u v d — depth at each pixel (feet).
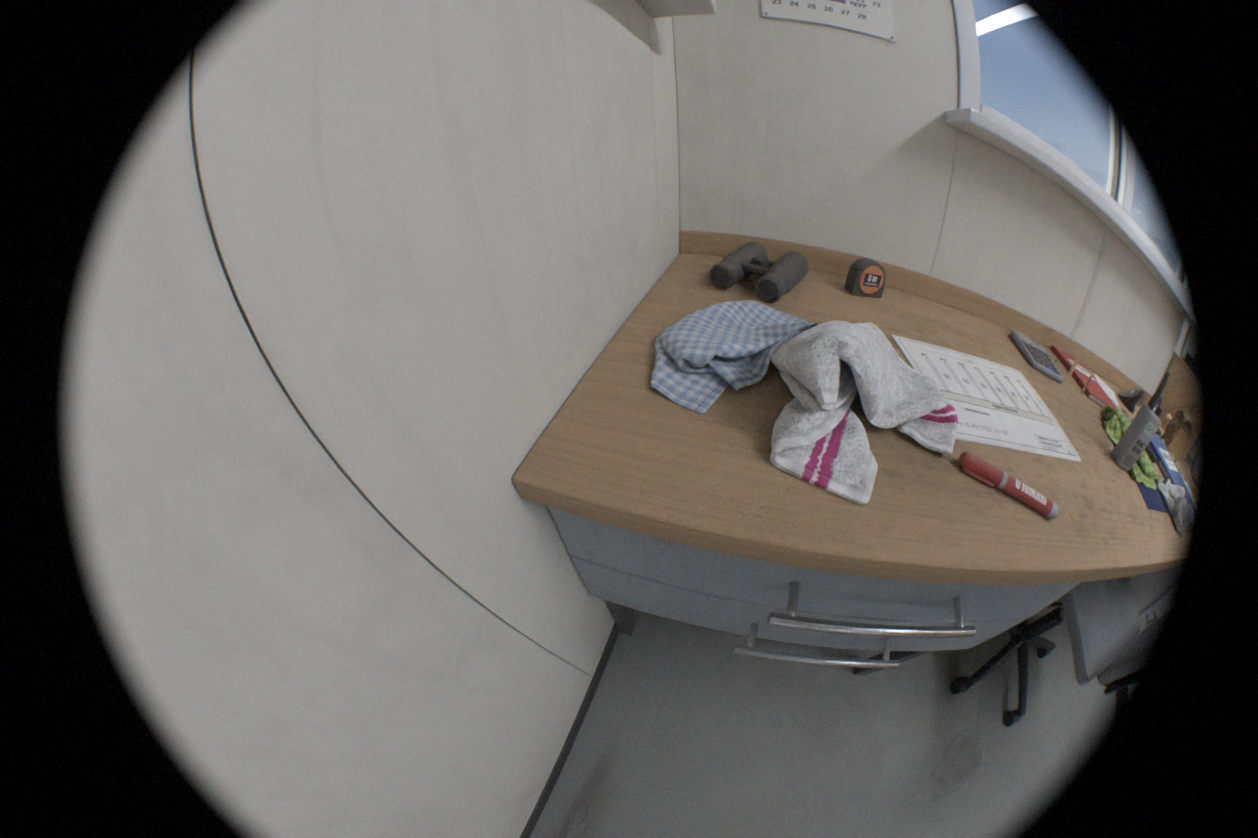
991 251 1.262
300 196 0.228
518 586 0.946
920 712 1.497
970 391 0.952
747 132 1.524
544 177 0.690
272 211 0.200
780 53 1.084
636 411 0.983
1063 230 0.776
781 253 1.948
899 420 0.799
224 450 0.205
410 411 0.507
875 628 0.709
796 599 0.833
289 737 0.191
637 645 2.462
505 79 0.447
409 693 0.497
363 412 0.415
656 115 1.262
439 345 0.544
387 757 0.384
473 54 0.347
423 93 0.314
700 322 1.198
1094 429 0.670
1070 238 0.761
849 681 1.940
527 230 0.696
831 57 0.981
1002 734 0.865
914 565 0.553
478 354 0.649
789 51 1.055
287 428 0.294
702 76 1.345
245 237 0.179
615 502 0.758
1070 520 0.452
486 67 0.390
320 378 0.335
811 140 1.415
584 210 0.911
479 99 0.420
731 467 0.811
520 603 0.968
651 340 1.280
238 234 0.169
